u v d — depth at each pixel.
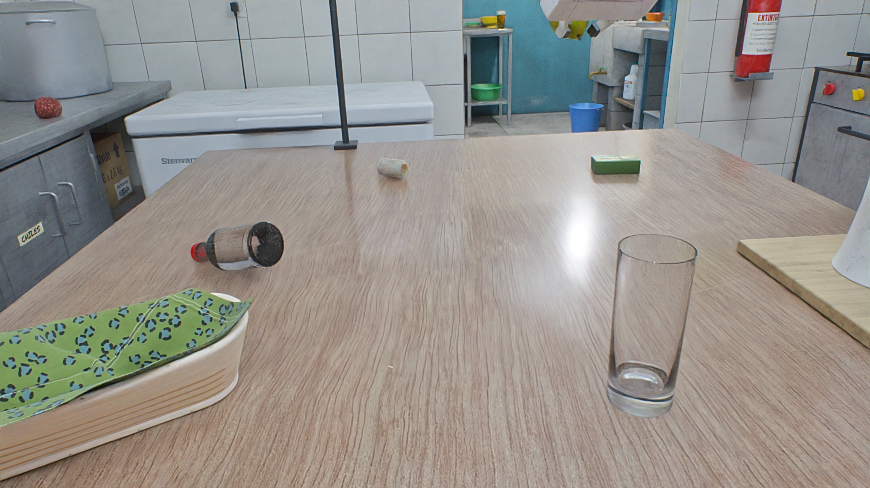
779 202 1.049
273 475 0.484
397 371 0.613
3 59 1.778
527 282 0.792
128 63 2.218
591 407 0.549
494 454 0.497
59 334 0.567
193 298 0.619
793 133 2.532
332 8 1.425
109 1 2.133
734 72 2.364
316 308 0.745
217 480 0.481
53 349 0.541
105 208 1.733
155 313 0.603
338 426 0.537
